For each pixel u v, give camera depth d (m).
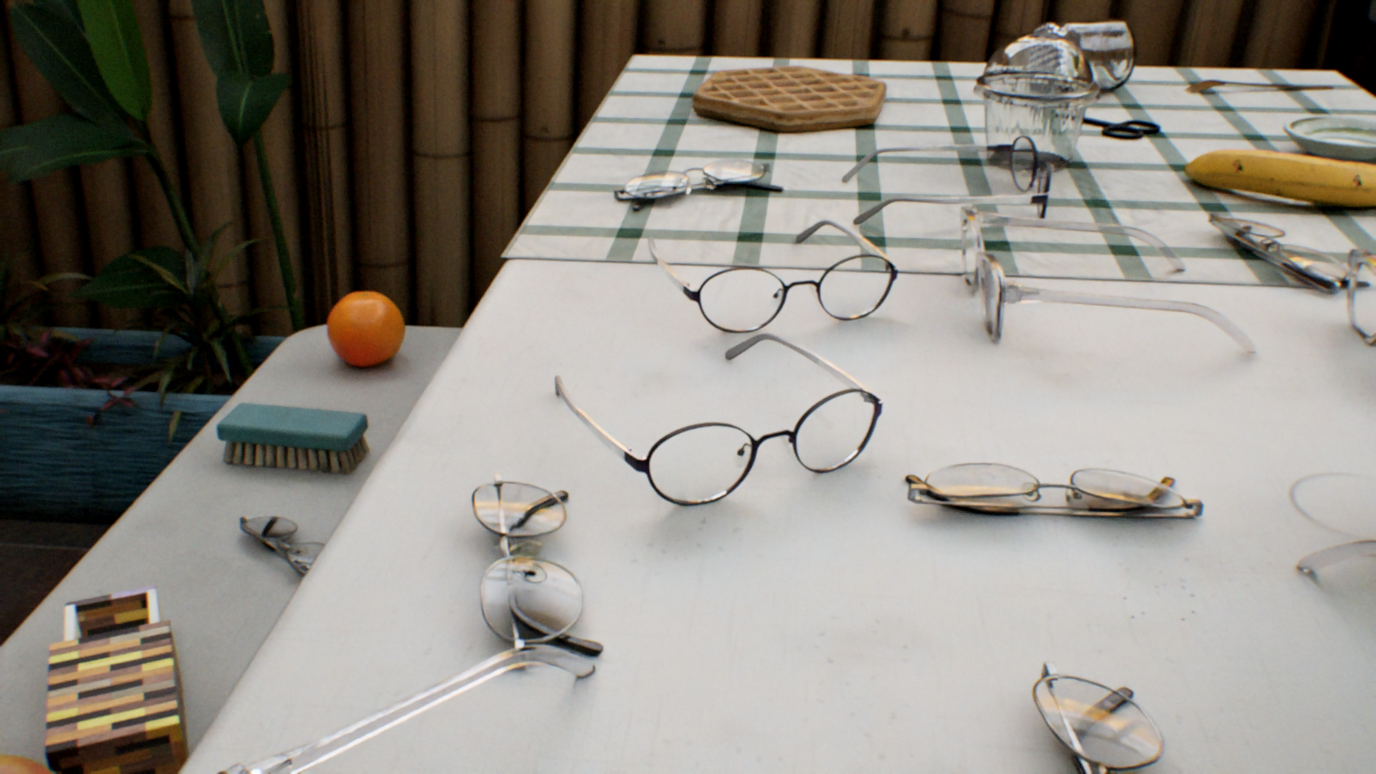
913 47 2.001
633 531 0.593
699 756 0.462
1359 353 0.768
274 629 0.529
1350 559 0.574
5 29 2.150
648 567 0.568
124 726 0.850
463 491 0.625
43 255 2.302
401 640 0.521
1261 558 0.575
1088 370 0.746
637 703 0.487
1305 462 0.651
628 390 0.722
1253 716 0.481
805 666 0.507
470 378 0.736
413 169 2.186
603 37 2.039
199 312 1.976
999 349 0.772
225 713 0.483
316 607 0.541
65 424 1.941
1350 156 1.086
